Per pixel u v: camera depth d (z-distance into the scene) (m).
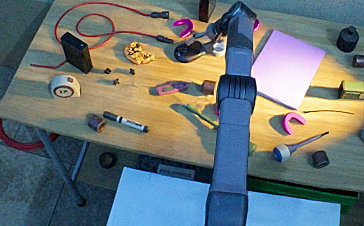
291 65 1.354
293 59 1.369
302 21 1.483
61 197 1.801
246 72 0.986
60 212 1.757
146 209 1.146
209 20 1.473
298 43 1.410
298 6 1.527
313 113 1.260
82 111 1.239
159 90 1.286
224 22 1.214
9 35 2.006
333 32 1.457
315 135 1.215
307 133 1.218
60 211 1.760
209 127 1.224
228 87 0.945
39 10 1.822
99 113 1.238
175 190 1.185
